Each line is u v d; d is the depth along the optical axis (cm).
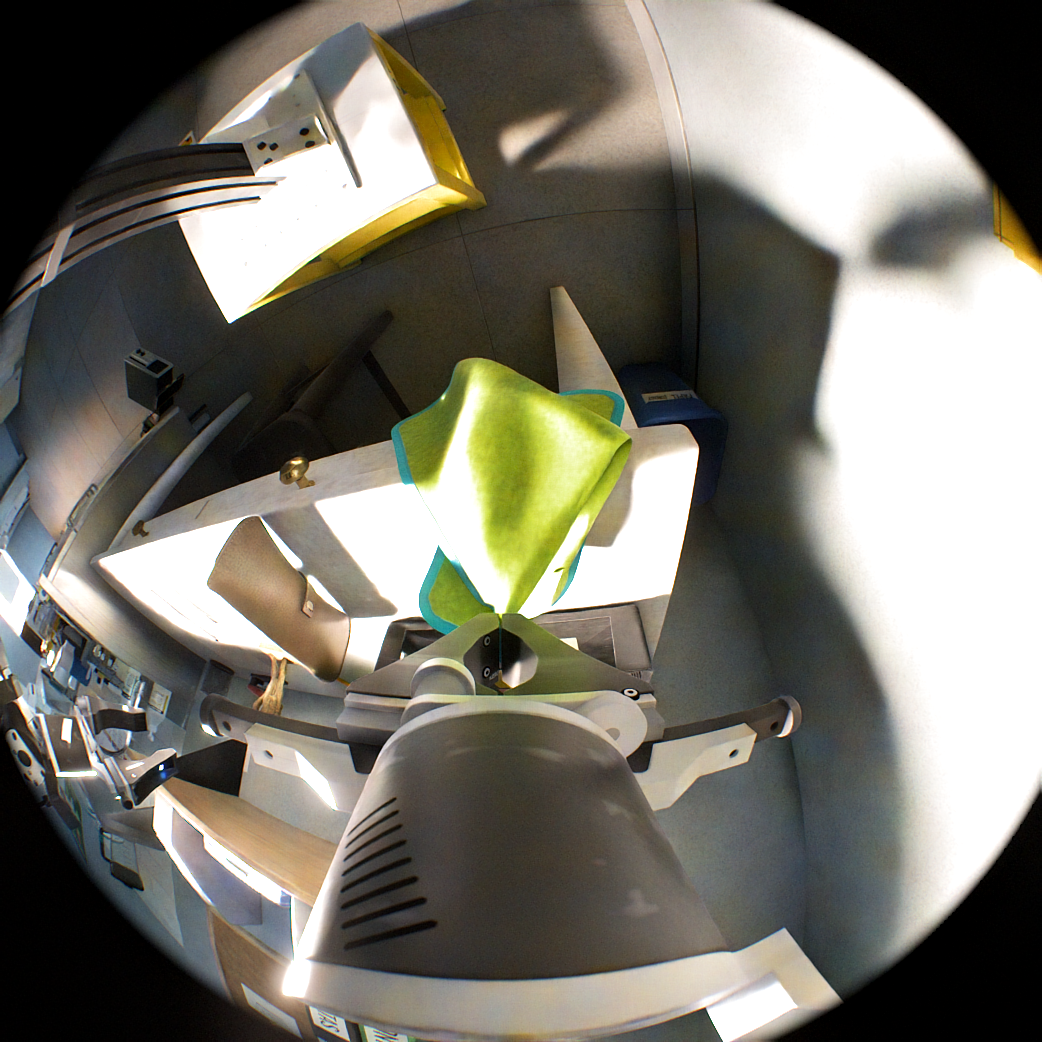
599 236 62.5
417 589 28.3
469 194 39.8
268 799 47.7
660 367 82.5
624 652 26.4
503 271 69.4
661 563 25.4
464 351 84.9
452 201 38.4
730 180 32.9
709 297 58.9
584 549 24.1
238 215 20.2
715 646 60.5
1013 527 8.0
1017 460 7.0
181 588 32.8
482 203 50.6
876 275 17.3
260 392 87.7
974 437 11.7
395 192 25.0
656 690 57.6
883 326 19.5
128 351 60.6
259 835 29.2
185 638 52.9
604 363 32.0
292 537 23.5
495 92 34.4
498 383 19.9
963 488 13.9
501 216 59.2
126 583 35.8
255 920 19.9
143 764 10.9
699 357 73.9
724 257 46.8
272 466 56.0
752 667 55.5
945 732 12.1
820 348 31.5
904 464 21.7
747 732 7.1
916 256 10.8
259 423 63.0
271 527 22.7
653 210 56.3
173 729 58.3
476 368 21.9
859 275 19.7
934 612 17.7
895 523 24.1
